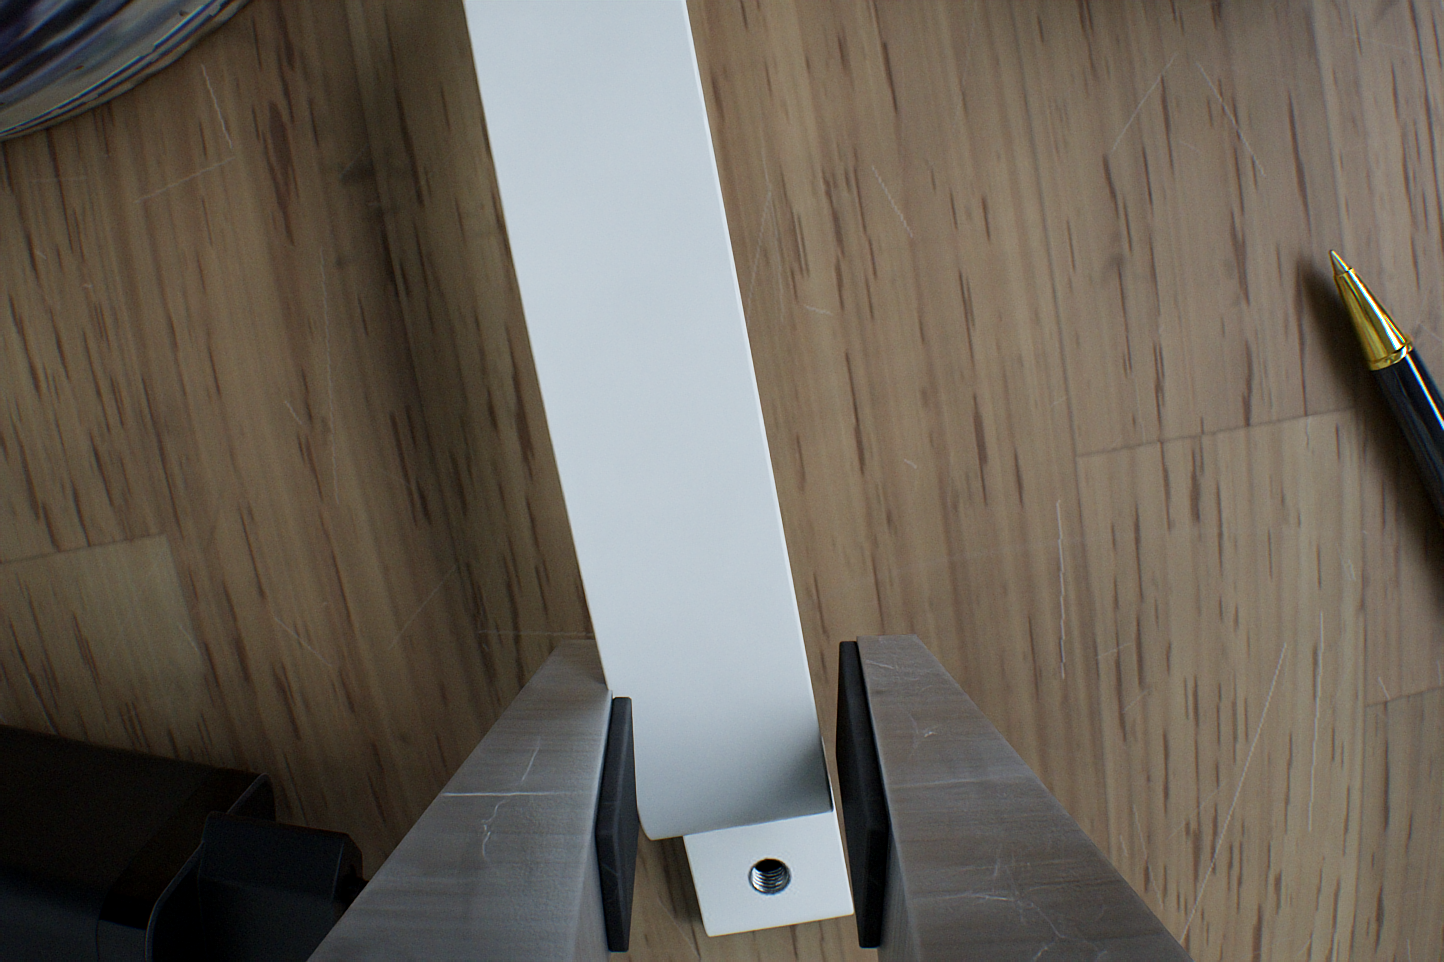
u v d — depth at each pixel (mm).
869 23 141
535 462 153
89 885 122
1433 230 146
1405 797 165
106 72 127
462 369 151
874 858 106
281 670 160
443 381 151
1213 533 156
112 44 120
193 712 161
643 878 167
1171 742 162
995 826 102
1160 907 168
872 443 153
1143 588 157
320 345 150
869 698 121
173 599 157
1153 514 155
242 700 161
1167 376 151
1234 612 158
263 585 157
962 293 149
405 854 99
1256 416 152
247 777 155
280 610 158
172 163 144
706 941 169
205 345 150
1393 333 142
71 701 161
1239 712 161
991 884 95
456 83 143
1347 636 159
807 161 145
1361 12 140
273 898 134
